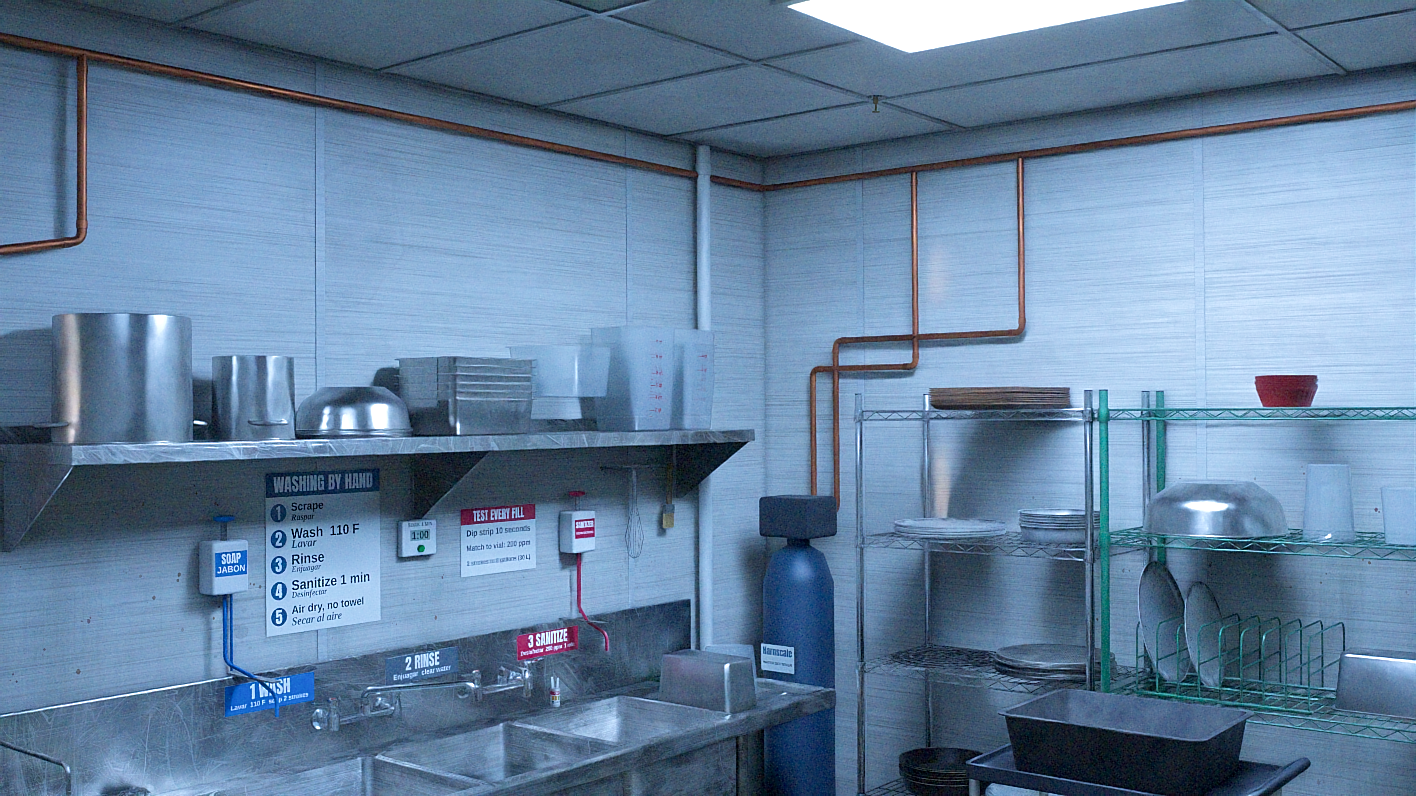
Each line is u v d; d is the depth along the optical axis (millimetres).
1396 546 3499
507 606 4181
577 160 4438
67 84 3144
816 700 4322
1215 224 4139
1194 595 3914
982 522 4520
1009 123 4546
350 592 3733
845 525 4973
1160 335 4246
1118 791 3224
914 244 4737
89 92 3185
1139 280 4288
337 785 3546
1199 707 3506
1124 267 4319
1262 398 3741
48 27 3111
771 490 5182
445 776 3425
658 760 3746
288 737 3541
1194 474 4178
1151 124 4264
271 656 3545
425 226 3953
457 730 3912
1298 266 3987
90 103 3187
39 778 3042
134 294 3267
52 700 3101
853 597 4951
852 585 4954
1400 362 3814
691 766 3915
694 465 4737
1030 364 4520
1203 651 3889
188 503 3370
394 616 3851
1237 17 3341
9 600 3030
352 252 3756
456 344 4038
